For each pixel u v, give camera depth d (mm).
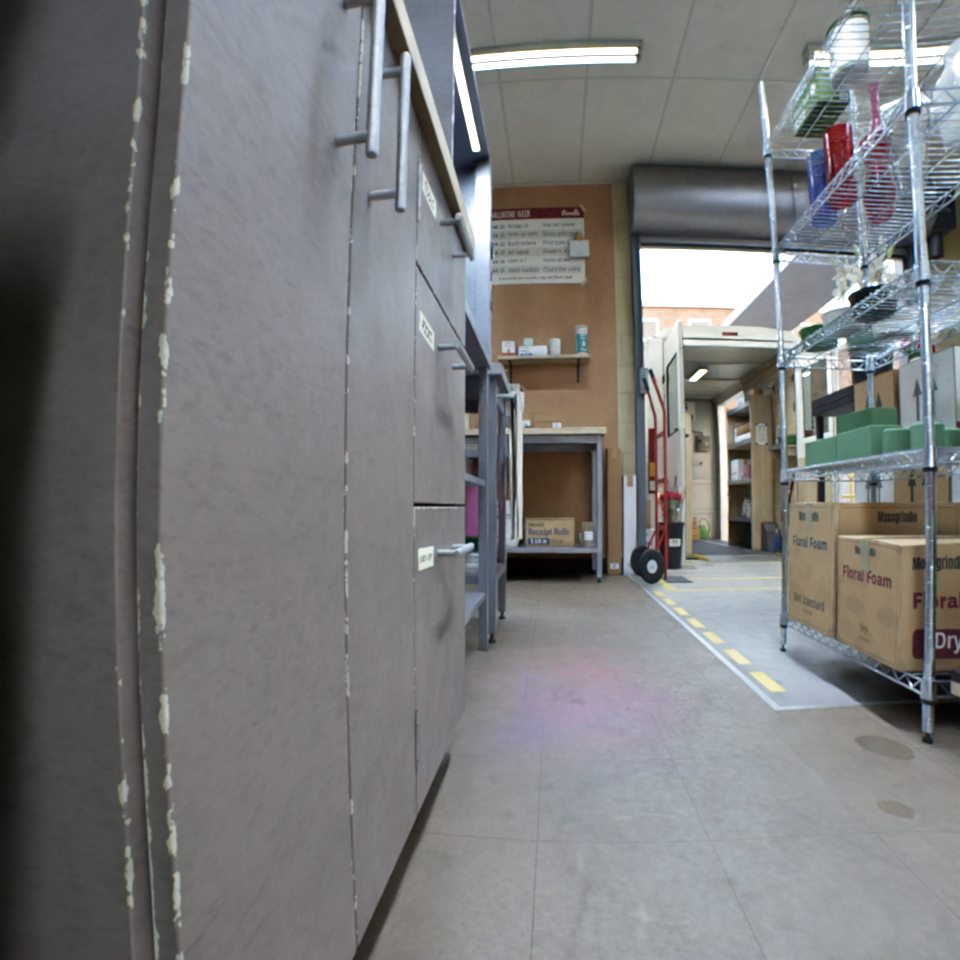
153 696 237
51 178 237
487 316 2069
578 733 1285
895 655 1152
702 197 4055
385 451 604
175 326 246
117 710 228
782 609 1905
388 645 611
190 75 244
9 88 241
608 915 668
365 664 532
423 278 779
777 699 1423
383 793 579
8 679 237
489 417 2194
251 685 318
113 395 230
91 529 231
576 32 2899
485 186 2076
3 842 236
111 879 228
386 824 586
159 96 246
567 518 4158
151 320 240
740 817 872
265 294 335
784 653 1876
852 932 592
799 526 1719
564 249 4543
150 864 237
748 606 2827
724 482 8662
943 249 3900
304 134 379
